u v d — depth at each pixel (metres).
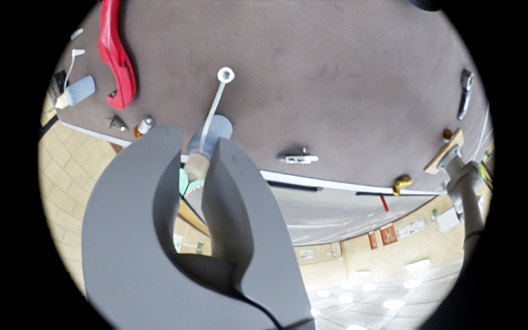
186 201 2.579
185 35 0.062
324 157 0.163
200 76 0.091
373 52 0.062
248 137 0.144
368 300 4.367
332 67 0.082
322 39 0.066
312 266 10.820
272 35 0.068
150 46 0.059
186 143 0.154
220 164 0.059
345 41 0.063
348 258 11.254
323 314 4.729
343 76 0.086
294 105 0.112
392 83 0.076
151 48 0.061
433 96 0.062
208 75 0.092
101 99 0.080
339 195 2.008
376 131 0.123
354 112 0.110
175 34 0.059
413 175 0.198
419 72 0.054
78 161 0.450
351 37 0.059
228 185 0.055
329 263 11.168
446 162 0.113
